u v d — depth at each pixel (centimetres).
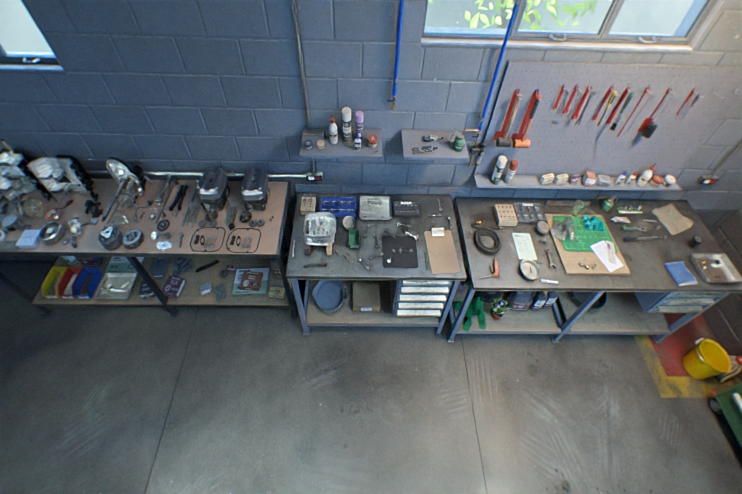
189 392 278.8
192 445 258.3
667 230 271.7
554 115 230.9
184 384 282.1
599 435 270.2
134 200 250.3
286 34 195.2
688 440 270.1
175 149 250.2
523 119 232.7
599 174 267.8
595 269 247.1
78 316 311.8
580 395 286.5
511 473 254.3
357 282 317.6
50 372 284.2
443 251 251.3
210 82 214.8
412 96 222.6
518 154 253.5
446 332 313.6
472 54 204.1
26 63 211.2
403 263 244.3
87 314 313.1
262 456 255.7
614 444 267.0
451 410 277.1
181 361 292.3
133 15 188.0
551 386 289.8
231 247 235.7
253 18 189.2
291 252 247.2
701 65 209.7
